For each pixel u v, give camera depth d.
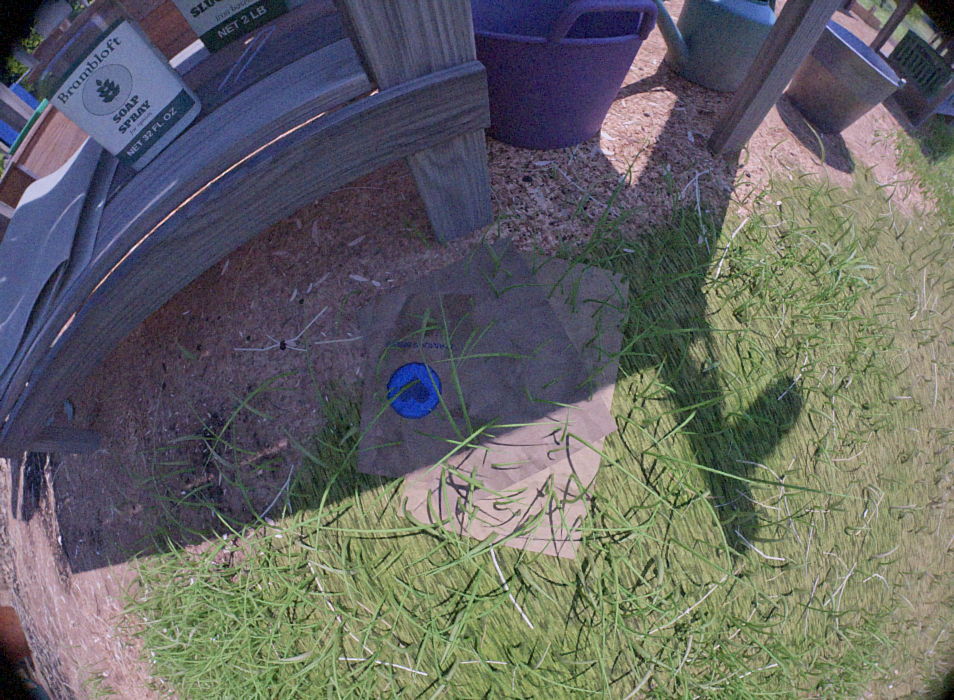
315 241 0.495
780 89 0.325
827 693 0.216
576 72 0.330
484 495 0.394
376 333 0.447
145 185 0.201
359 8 0.142
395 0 0.146
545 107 0.400
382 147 0.254
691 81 0.547
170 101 0.176
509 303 0.447
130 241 0.197
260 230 0.269
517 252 0.460
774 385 0.383
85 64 0.082
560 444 0.401
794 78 0.491
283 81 0.208
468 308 0.445
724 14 0.356
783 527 0.338
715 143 0.479
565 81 0.347
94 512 0.411
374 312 0.454
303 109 0.200
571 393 0.415
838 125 0.466
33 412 0.217
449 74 0.212
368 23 0.156
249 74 0.224
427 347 0.438
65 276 0.191
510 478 0.397
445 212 0.409
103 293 0.200
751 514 0.322
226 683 0.309
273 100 0.201
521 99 0.391
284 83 0.207
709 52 0.455
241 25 0.254
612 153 0.498
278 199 0.249
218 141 0.197
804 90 0.472
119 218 0.196
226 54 0.256
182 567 0.344
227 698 0.289
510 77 0.353
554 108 0.401
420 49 0.192
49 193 0.260
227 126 0.201
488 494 0.394
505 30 0.458
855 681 0.210
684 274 0.377
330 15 0.242
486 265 0.461
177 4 0.169
